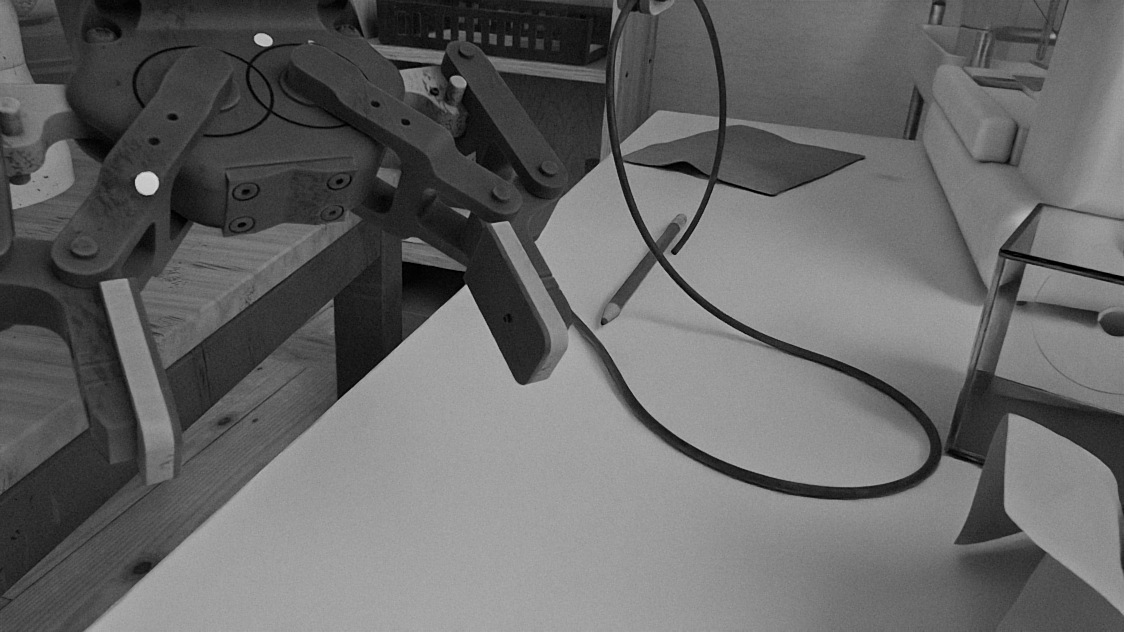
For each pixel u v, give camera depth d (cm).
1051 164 44.7
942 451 31.8
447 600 23.1
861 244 53.4
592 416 32.3
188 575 23.3
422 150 22.4
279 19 23.9
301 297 50.0
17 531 30.1
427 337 37.4
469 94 25.4
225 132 21.3
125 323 17.5
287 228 50.2
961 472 30.5
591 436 31.0
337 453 29.0
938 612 23.9
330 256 53.3
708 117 87.9
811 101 148.8
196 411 40.5
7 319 18.4
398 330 67.4
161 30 22.4
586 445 30.5
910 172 71.9
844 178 68.5
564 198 58.1
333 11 25.2
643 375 35.6
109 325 17.8
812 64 146.6
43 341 35.6
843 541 26.5
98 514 144.5
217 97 20.9
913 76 109.3
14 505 29.8
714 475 29.3
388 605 22.8
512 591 23.6
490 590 23.5
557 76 128.3
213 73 21.1
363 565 24.1
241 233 22.2
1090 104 41.0
